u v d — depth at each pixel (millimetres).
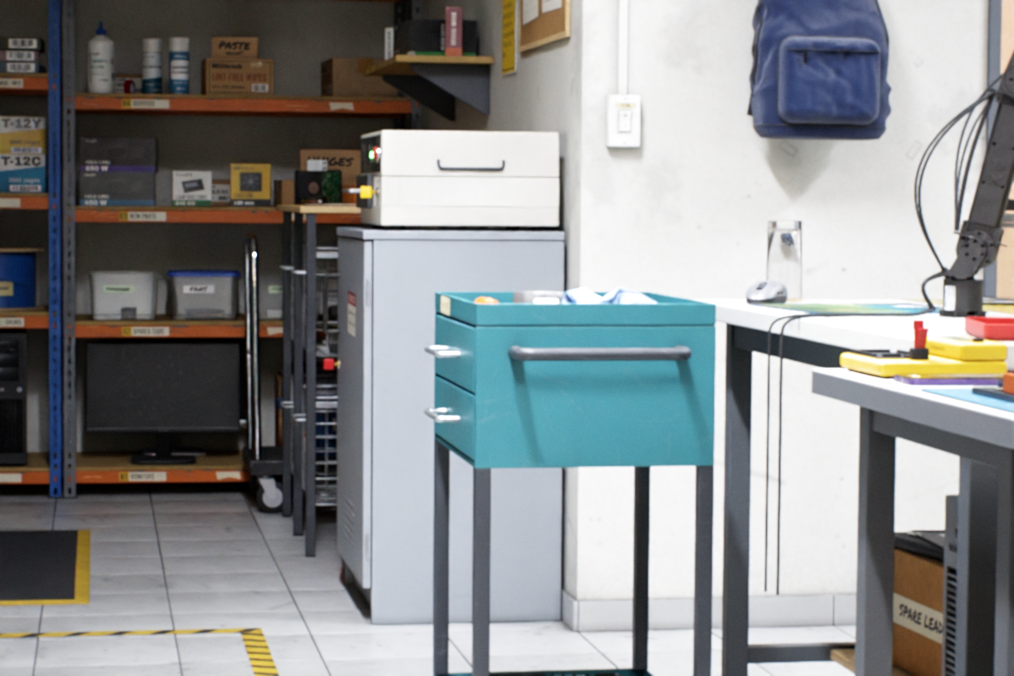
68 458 7660
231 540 6766
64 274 7624
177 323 7699
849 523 5492
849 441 5481
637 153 5357
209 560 6393
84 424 8152
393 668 4951
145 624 5433
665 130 5365
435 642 4127
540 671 4183
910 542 4031
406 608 5462
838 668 4986
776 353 3899
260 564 6331
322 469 6976
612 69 5336
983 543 3032
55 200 7605
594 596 5401
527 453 3691
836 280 5453
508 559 5495
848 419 5477
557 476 5503
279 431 7827
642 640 4189
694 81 5369
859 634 2794
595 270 5357
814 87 5196
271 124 8199
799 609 5474
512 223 5456
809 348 3718
